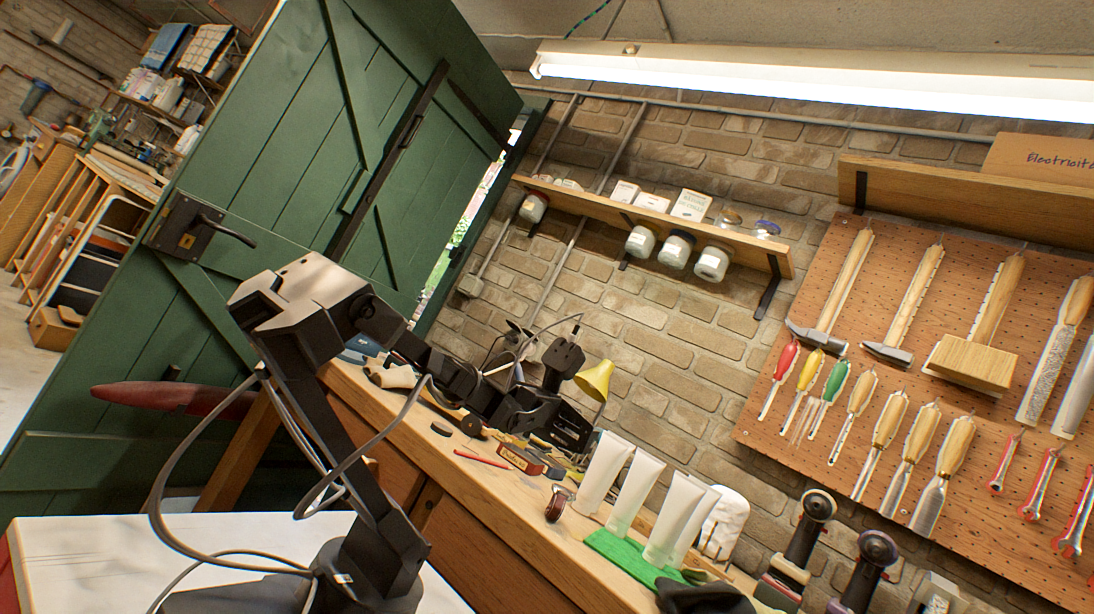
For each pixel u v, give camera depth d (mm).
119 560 502
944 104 814
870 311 1174
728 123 1577
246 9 3111
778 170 1446
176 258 1194
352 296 365
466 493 828
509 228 1887
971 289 1095
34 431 1110
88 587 458
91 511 1271
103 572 480
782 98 1519
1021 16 996
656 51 1125
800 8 1209
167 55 2909
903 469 1030
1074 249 1065
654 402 1394
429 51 1536
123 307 1163
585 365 1536
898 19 1119
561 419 698
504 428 609
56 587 443
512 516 775
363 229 1612
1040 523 929
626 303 1540
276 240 1370
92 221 2704
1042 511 933
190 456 1398
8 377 2100
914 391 1083
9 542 477
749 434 1211
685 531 886
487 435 1183
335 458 433
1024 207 1018
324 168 1431
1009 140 1026
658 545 840
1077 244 1047
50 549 476
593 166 1785
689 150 1618
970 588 977
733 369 1321
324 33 1295
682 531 888
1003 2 987
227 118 1190
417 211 1764
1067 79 728
